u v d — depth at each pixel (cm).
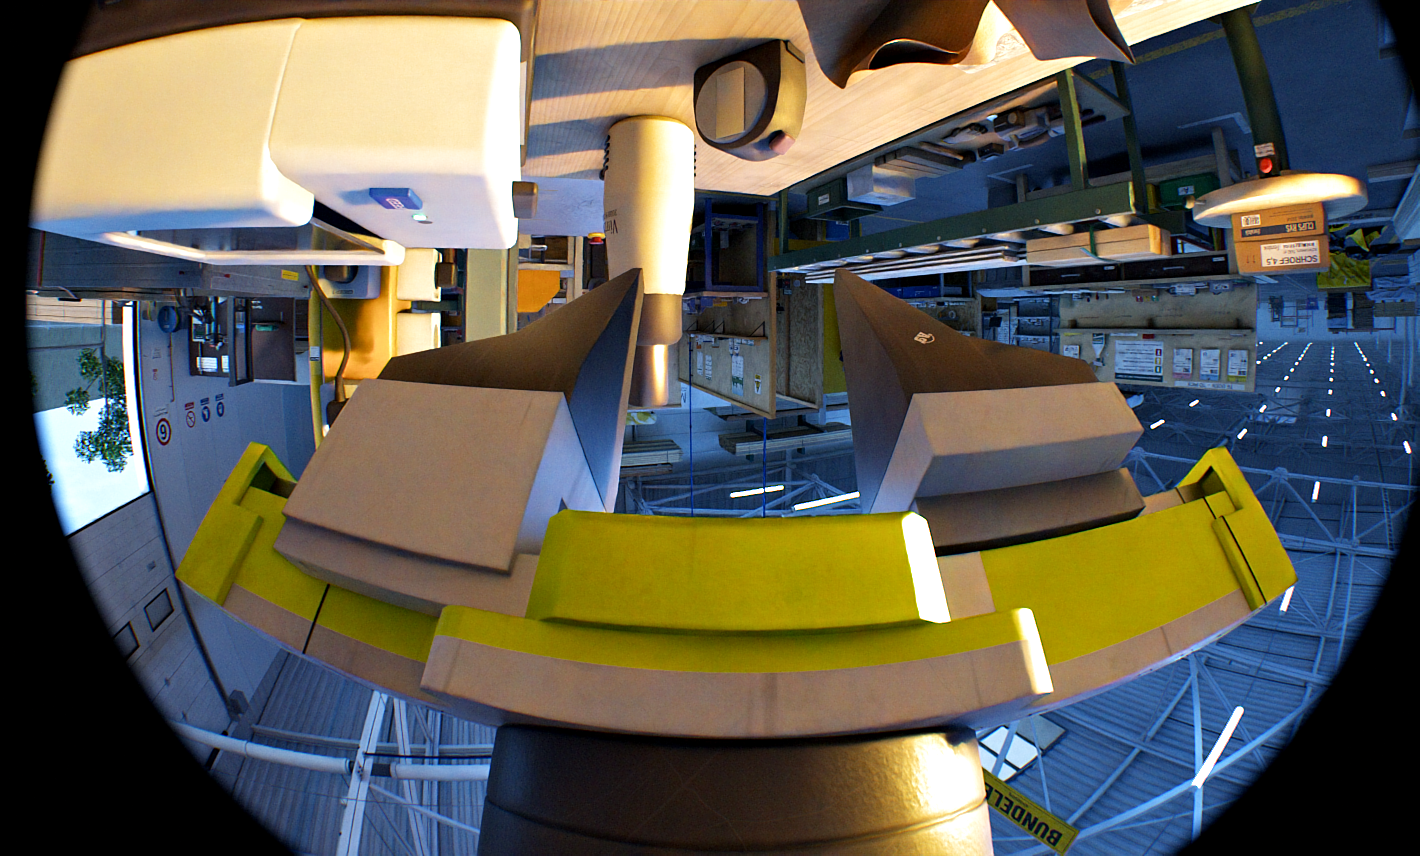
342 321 45.7
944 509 6.2
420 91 12.8
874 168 244.3
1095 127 232.7
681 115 41.3
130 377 322.5
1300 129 159.3
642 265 40.5
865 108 39.1
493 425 6.2
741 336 486.0
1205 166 204.3
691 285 513.2
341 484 5.1
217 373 453.7
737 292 457.2
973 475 6.2
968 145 208.3
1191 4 17.1
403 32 12.4
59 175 6.1
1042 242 159.5
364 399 6.4
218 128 9.8
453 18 13.2
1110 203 117.7
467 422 6.2
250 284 216.4
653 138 40.4
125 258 139.3
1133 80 171.2
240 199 10.3
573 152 50.0
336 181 13.0
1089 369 7.3
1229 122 183.1
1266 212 83.7
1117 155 271.3
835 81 20.9
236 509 5.2
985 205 453.8
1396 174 135.7
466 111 13.4
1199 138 214.7
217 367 454.3
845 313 11.4
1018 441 5.9
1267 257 84.2
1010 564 5.5
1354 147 147.9
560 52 29.2
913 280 724.7
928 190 409.1
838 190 276.4
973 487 6.4
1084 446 5.9
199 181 9.5
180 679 242.6
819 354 507.3
